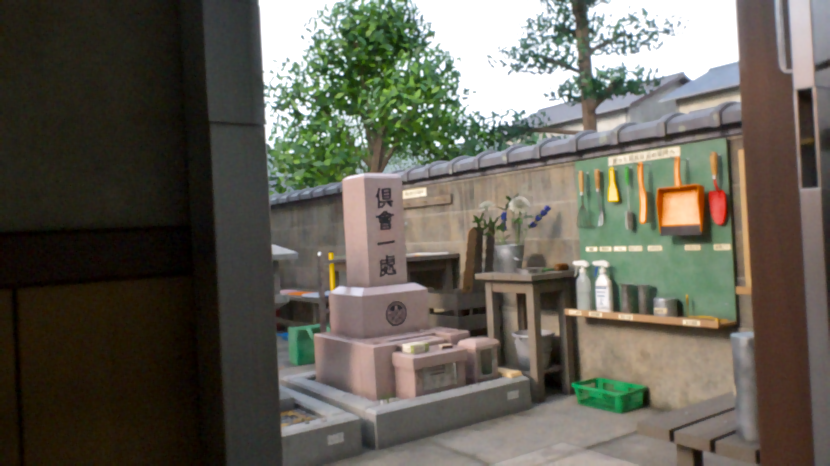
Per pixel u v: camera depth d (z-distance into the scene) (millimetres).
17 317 410
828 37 959
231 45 433
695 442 1426
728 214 2797
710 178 2858
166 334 460
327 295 5293
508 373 3265
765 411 1077
